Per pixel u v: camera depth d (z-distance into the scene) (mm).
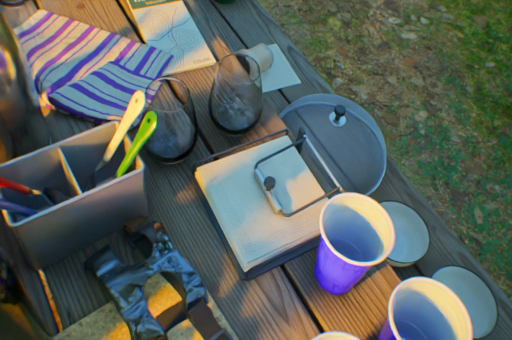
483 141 1959
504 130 2012
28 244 586
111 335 594
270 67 1358
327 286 655
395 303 575
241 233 674
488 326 978
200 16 976
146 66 870
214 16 1487
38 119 664
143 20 939
